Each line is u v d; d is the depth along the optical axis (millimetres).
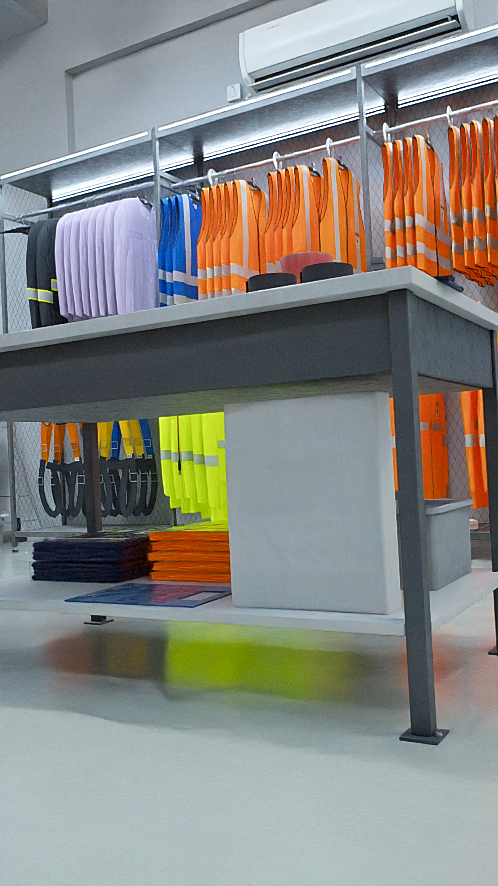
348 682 1697
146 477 4587
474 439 3330
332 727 1421
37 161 5310
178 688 1716
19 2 5036
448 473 3934
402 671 1761
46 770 1286
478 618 2269
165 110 4880
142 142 4298
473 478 3298
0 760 1341
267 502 1548
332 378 1444
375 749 1305
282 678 1753
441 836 1000
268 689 1675
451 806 1083
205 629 2305
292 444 1510
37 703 1657
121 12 4954
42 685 1794
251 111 4064
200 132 4292
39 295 4465
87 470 2482
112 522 5016
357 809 1088
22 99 5374
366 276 1347
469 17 3862
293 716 1492
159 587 1861
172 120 4855
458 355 1627
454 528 1774
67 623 2497
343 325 1417
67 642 2224
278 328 1481
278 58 4241
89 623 2463
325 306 1434
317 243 3918
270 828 1045
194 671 1848
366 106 4073
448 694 1579
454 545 1768
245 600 1576
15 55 5403
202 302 1510
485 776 1176
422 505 1354
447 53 3570
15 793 1200
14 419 2143
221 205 3993
